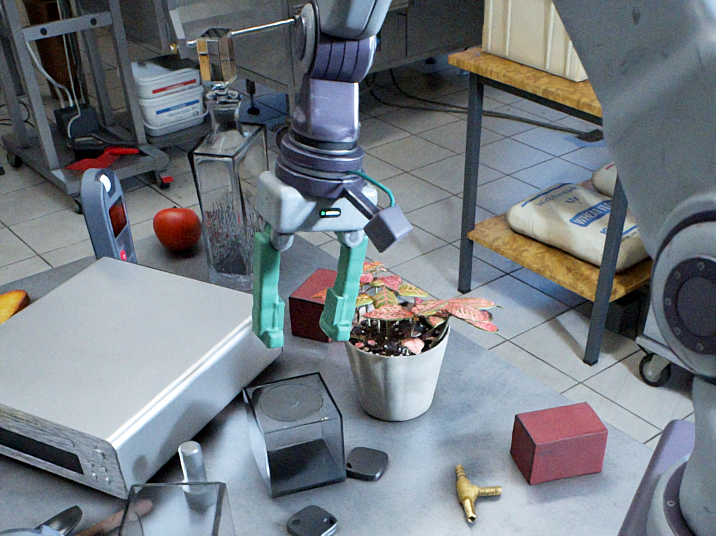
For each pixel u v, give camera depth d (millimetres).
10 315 1041
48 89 4390
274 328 723
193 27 3196
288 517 800
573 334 2688
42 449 821
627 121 392
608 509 804
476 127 2496
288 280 1120
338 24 561
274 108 4159
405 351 853
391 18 3709
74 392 811
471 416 908
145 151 3448
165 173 3442
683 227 385
